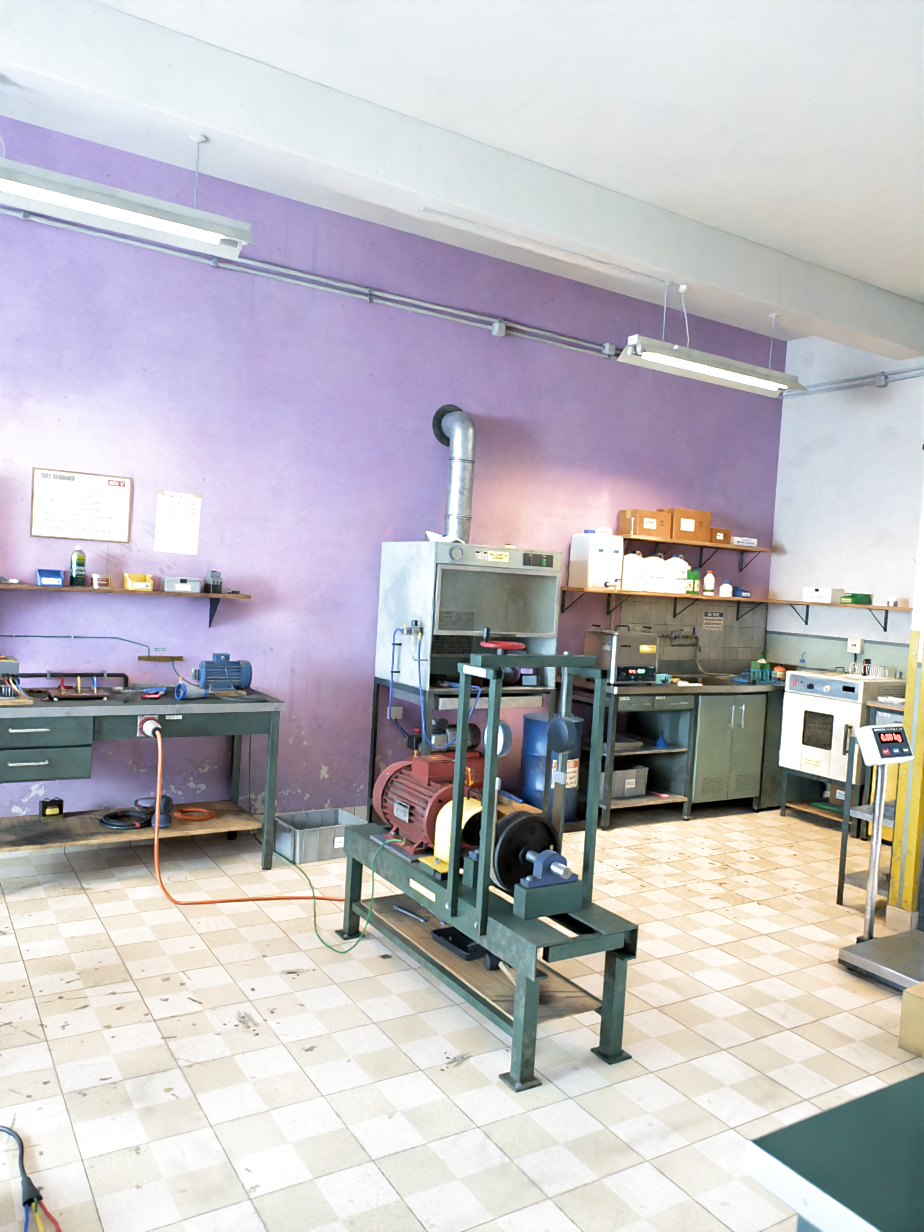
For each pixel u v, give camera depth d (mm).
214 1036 2743
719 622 6616
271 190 4653
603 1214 2064
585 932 2881
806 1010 3158
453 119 3827
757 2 2959
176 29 3302
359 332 4994
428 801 3244
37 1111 2320
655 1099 2545
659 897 4240
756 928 3916
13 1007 2845
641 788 5673
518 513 5631
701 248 4742
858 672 5857
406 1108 2430
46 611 4262
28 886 3893
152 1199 2024
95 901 3768
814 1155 1011
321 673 5013
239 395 4670
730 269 4862
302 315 4817
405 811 3300
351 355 4979
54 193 3203
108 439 4354
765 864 4871
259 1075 2546
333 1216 2005
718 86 3460
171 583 4396
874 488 6159
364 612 5125
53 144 4145
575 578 5750
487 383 5449
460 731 2837
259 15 3189
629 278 4766
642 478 6145
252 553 4762
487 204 4048
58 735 3752
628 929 2695
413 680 4781
